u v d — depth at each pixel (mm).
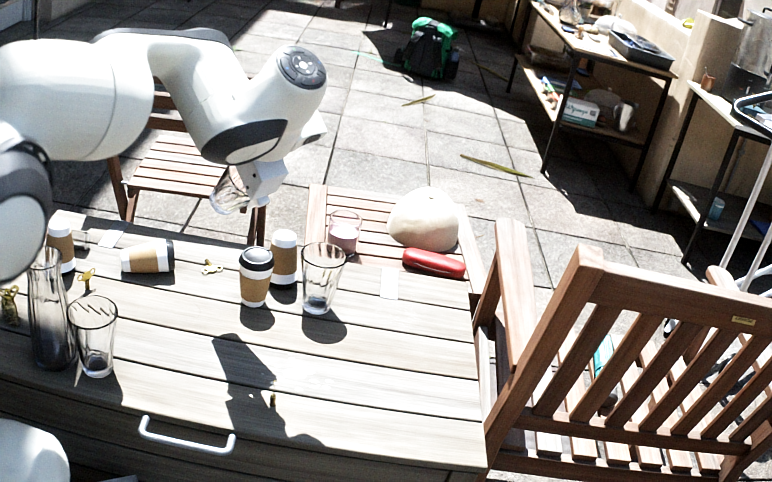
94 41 609
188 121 772
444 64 4548
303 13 5696
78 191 2478
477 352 1521
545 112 4476
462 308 1372
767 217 3139
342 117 3641
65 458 614
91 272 1223
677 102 3214
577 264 877
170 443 931
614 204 3364
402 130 3641
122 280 1227
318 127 943
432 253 1656
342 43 5006
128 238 1347
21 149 437
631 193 3547
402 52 4575
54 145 500
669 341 976
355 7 6295
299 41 4861
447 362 1215
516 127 4069
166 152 1890
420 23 4414
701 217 2817
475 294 1612
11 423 591
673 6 11013
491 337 1626
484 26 6364
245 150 787
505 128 4009
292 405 1048
